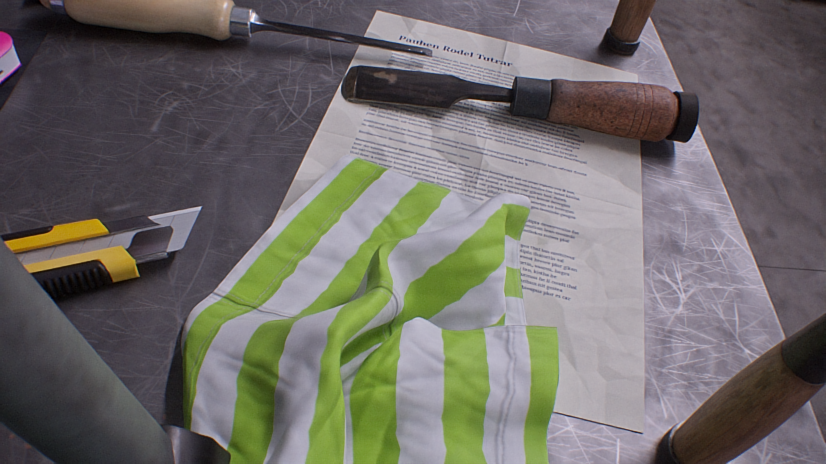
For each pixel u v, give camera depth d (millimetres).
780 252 1654
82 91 401
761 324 353
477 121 429
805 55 2336
